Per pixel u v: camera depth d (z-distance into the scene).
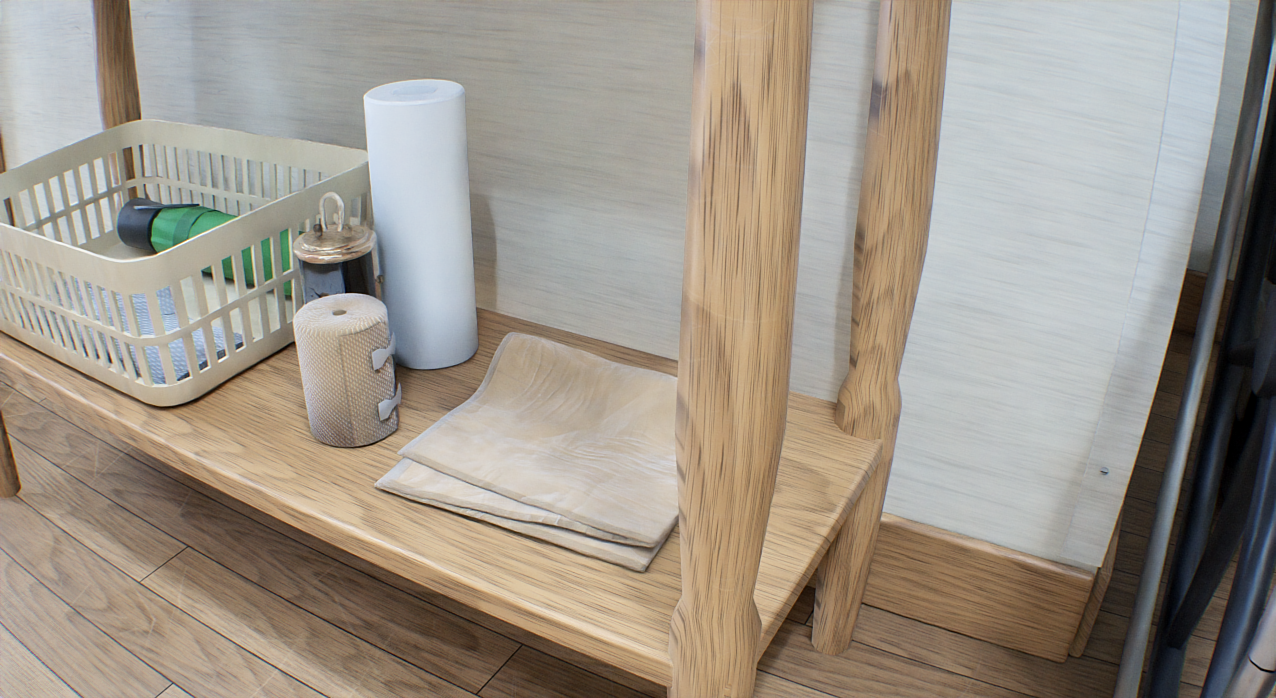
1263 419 0.481
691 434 0.368
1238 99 1.002
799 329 0.672
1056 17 0.507
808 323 0.667
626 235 0.706
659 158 0.667
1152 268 0.537
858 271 0.555
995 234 0.579
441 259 0.623
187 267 0.569
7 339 0.688
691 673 0.423
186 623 0.689
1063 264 0.566
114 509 0.804
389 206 0.604
